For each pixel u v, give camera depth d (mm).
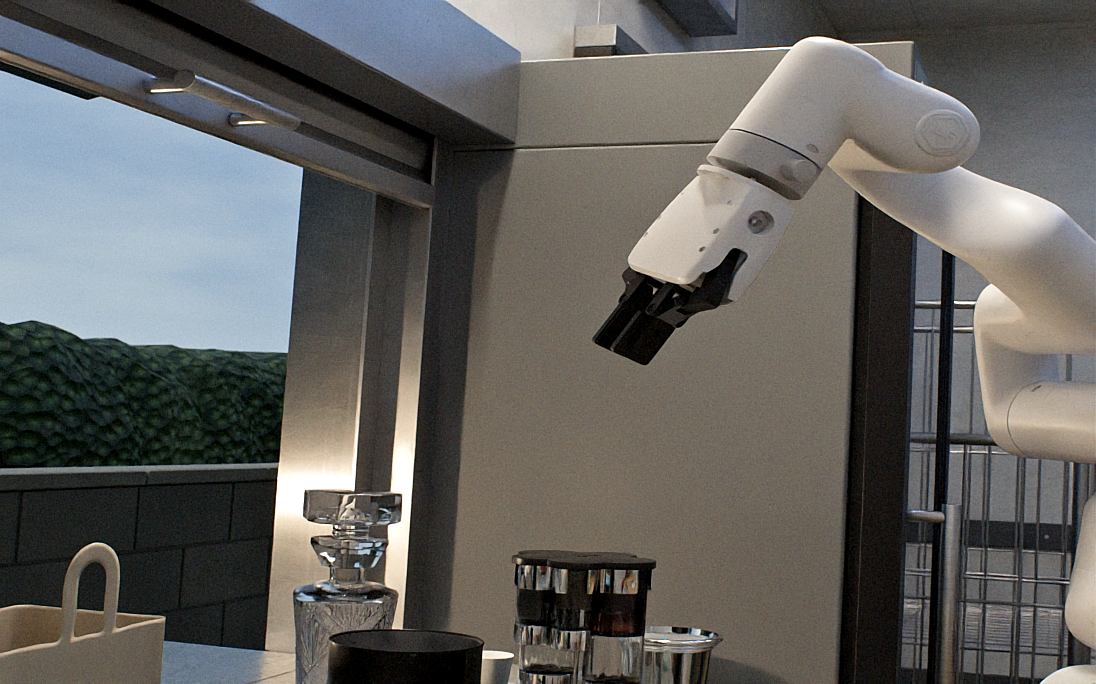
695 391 1765
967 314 4998
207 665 1728
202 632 4043
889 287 1703
